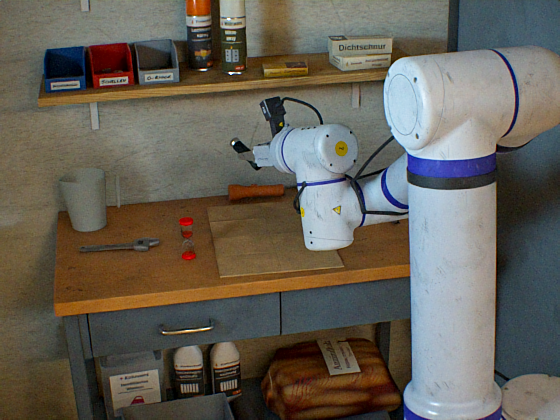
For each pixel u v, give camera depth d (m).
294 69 2.169
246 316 2.070
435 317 1.274
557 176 1.965
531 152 2.081
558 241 1.991
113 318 2.001
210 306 2.040
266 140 2.486
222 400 2.482
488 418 1.308
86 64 2.295
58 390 2.673
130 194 2.467
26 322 2.558
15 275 2.492
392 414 2.554
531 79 1.205
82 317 1.992
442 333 1.276
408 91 1.189
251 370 2.785
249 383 2.723
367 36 2.247
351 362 2.536
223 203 2.452
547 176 2.013
